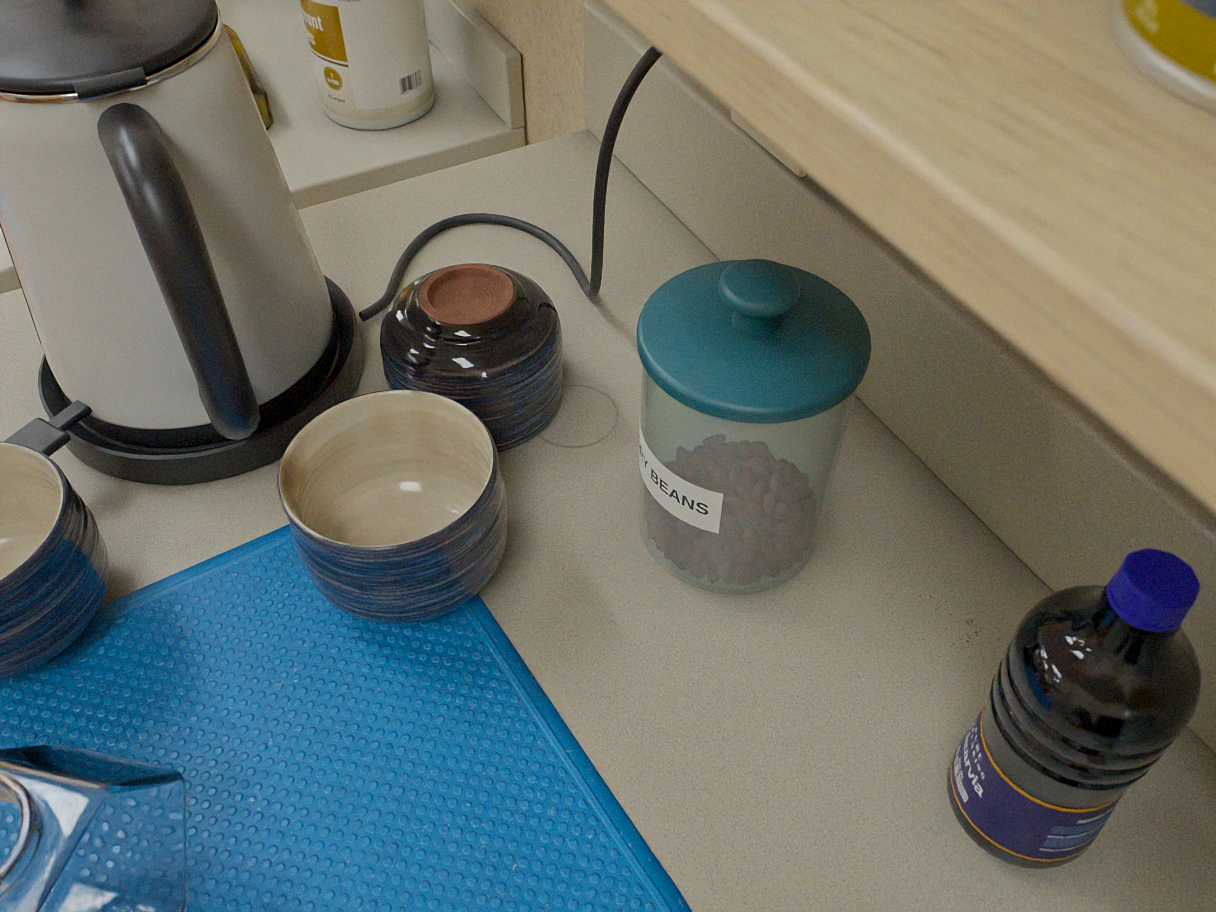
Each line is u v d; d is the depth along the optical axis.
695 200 0.716
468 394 0.559
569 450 0.601
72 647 0.512
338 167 0.942
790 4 0.230
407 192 0.774
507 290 0.572
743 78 0.227
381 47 0.927
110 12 0.474
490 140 0.981
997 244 0.178
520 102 0.969
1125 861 0.443
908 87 0.205
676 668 0.505
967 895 0.433
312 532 0.459
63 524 0.466
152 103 0.466
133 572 0.544
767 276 0.446
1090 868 0.441
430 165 0.968
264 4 1.160
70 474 0.589
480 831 0.450
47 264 0.507
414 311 0.566
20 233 0.503
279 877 0.437
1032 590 0.535
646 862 0.441
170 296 0.451
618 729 0.484
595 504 0.574
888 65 0.211
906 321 0.560
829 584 0.538
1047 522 0.517
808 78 0.209
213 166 0.499
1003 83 0.206
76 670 0.504
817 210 0.596
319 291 0.601
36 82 0.445
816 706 0.492
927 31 0.221
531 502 0.575
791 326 0.462
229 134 0.503
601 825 0.452
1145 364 0.159
